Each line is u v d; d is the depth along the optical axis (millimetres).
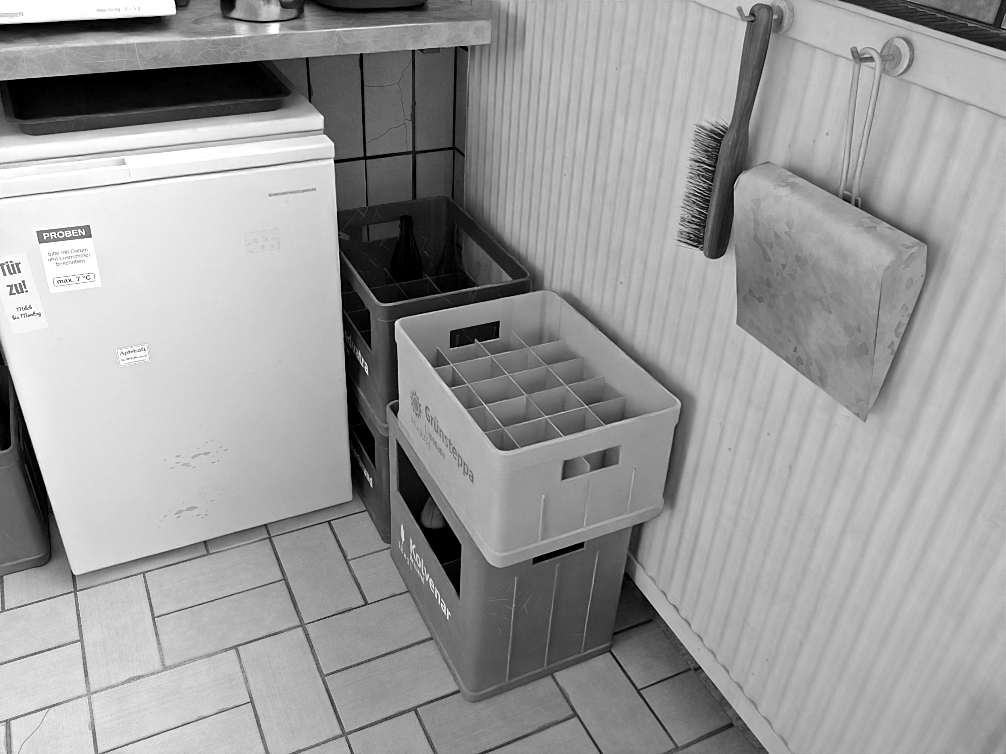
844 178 940
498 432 1330
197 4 1460
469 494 1305
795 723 1256
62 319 1414
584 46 1381
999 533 891
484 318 1539
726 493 1285
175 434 1617
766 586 1249
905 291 888
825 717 1190
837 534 1101
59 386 1472
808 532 1147
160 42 1264
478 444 1220
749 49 994
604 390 1472
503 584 1402
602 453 1357
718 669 1397
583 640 1587
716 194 1080
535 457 1195
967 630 947
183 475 1672
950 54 822
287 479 1786
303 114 1483
